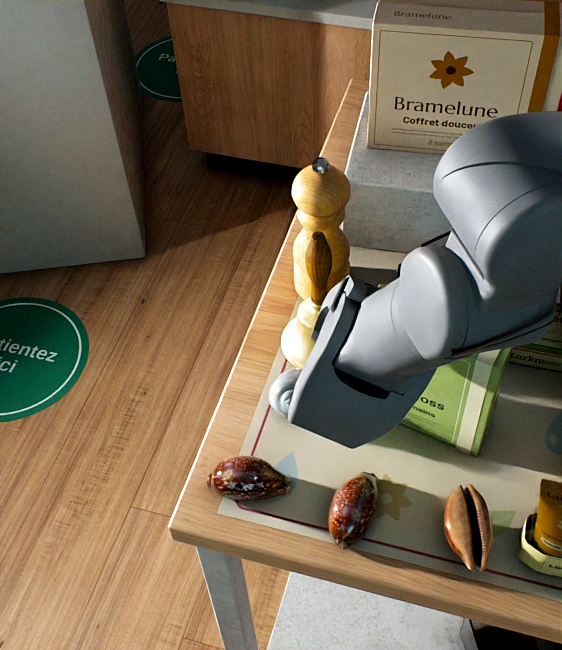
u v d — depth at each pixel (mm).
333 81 1899
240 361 900
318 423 671
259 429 847
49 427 1778
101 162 1825
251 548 772
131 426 1772
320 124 2002
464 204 436
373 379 626
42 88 1667
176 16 1885
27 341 1919
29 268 2046
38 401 1818
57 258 2031
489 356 715
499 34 815
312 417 666
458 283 467
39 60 1619
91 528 1634
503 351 718
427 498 795
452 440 819
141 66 2549
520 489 797
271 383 881
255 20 1835
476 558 745
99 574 1577
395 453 825
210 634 1502
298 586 1264
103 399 1816
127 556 1597
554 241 420
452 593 739
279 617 1236
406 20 831
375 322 566
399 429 842
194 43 1927
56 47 1602
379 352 576
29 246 1990
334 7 1775
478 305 466
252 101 2007
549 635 730
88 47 1610
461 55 840
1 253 1997
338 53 1840
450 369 740
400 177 920
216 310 1957
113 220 1958
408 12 839
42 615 1533
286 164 2129
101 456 1731
